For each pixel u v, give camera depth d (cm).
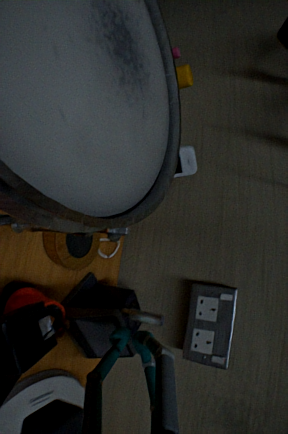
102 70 13.3
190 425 34.9
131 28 16.4
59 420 7.2
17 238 27.4
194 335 36.2
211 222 44.6
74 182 11.7
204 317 36.4
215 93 52.4
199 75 56.6
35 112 9.1
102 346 34.4
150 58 19.9
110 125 14.4
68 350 35.1
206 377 36.5
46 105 9.7
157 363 16.4
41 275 30.9
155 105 21.0
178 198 49.7
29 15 8.2
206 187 47.1
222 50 55.1
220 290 36.4
